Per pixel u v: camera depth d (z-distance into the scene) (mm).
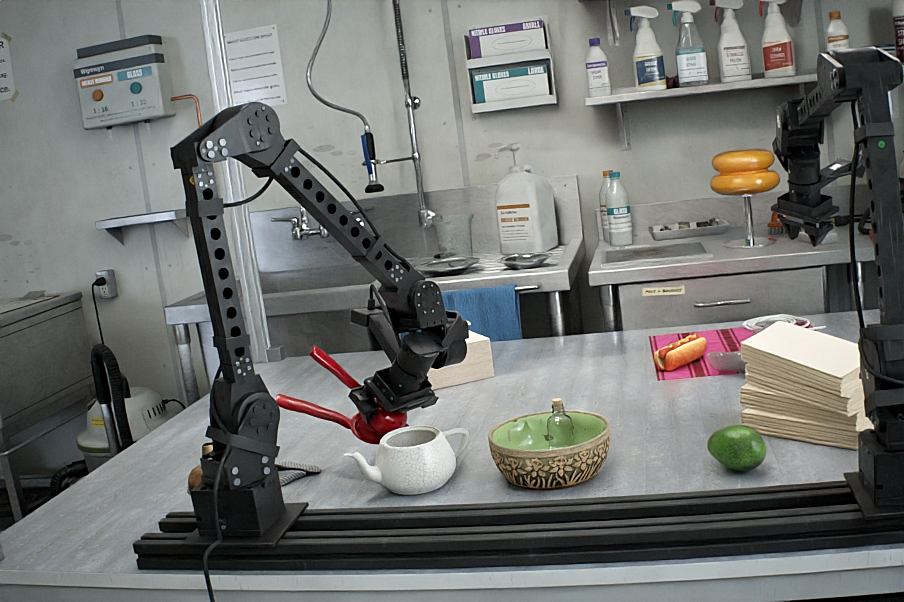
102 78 3254
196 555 1266
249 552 1241
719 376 1863
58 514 1533
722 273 2438
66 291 3568
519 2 3043
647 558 1135
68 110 3425
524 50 2996
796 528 1093
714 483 1343
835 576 1092
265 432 1273
